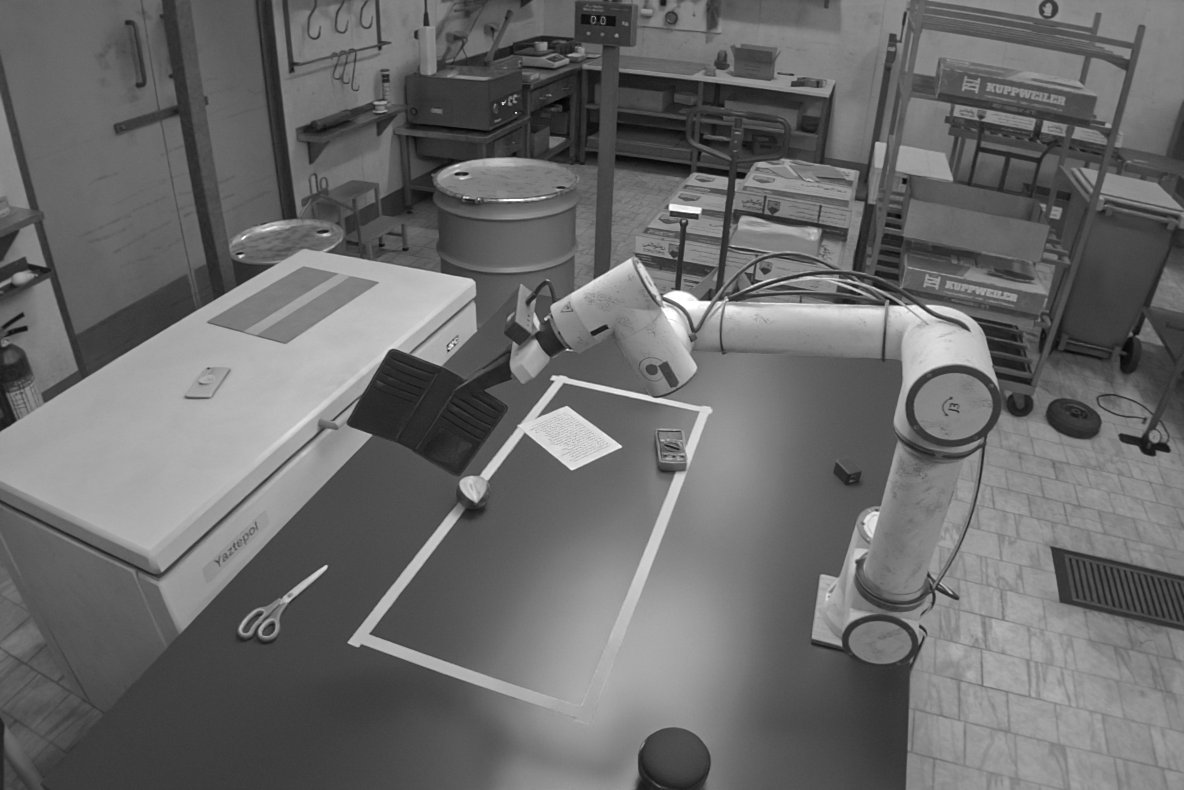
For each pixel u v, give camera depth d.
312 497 1.603
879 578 1.083
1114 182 3.608
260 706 1.160
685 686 1.235
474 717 1.171
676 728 1.092
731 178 3.116
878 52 5.898
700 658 1.285
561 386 2.013
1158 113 5.289
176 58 2.007
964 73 2.716
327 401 1.762
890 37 5.688
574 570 1.456
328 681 1.212
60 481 1.462
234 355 1.920
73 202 2.996
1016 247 2.939
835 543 1.535
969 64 2.922
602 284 1.054
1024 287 3.013
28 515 1.470
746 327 1.117
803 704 1.205
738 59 5.831
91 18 2.841
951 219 2.987
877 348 1.063
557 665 1.265
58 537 1.438
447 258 3.289
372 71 4.693
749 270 3.683
